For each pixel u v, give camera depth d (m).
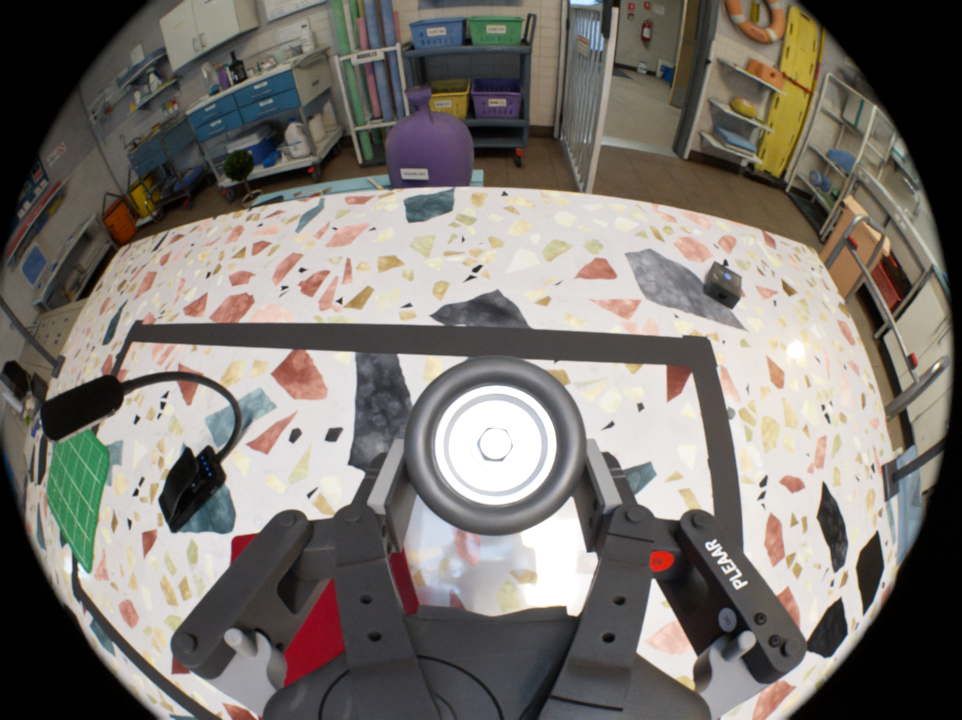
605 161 2.052
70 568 0.153
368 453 0.287
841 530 0.187
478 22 1.215
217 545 0.234
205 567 0.220
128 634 0.140
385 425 0.301
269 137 1.931
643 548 0.067
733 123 1.761
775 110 1.432
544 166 1.989
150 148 1.556
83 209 1.627
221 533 0.241
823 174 1.707
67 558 0.160
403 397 0.315
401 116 1.795
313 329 0.361
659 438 0.281
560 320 0.354
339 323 0.364
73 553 0.171
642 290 0.373
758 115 1.463
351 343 0.349
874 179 0.939
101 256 1.869
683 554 0.069
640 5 3.090
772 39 0.893
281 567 0.065
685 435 0.280
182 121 1.687
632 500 0.090
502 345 0.340
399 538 0.096
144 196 1.973
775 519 0.221
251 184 2.213
